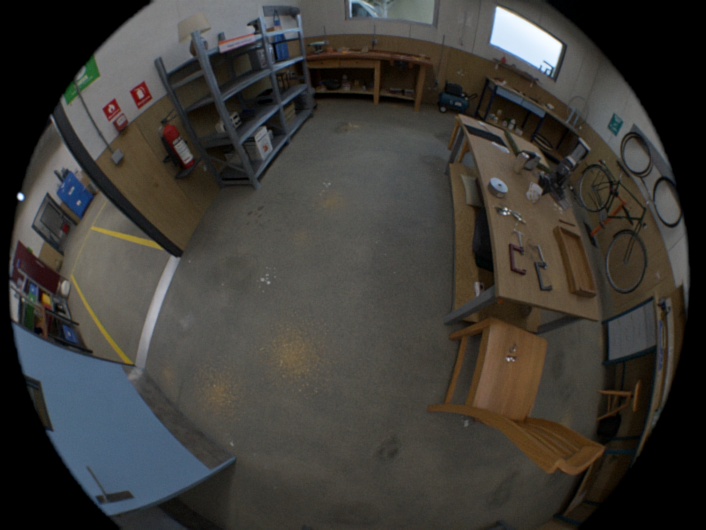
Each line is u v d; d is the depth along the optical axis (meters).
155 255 1.557
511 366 0.694
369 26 1.515
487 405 0.640
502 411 0.617
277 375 1.154
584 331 1.095
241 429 1.000
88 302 1.361
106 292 1.413
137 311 1.320
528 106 1.557
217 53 0.839
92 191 2.793
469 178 1.523
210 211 1.714
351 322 1.277
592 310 0.563
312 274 1.411
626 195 0.751
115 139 0.510
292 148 2.034
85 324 1.225
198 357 1.185
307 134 2.154
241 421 1.024
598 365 0.917
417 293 1.336
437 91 2.391
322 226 1.565
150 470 0.326
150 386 0.967
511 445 0.847
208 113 1.238
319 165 1.871
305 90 1.976
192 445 0.744
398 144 2.009
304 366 1.177
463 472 0.824
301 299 1.344
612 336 0.854
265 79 1.684
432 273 1.388
